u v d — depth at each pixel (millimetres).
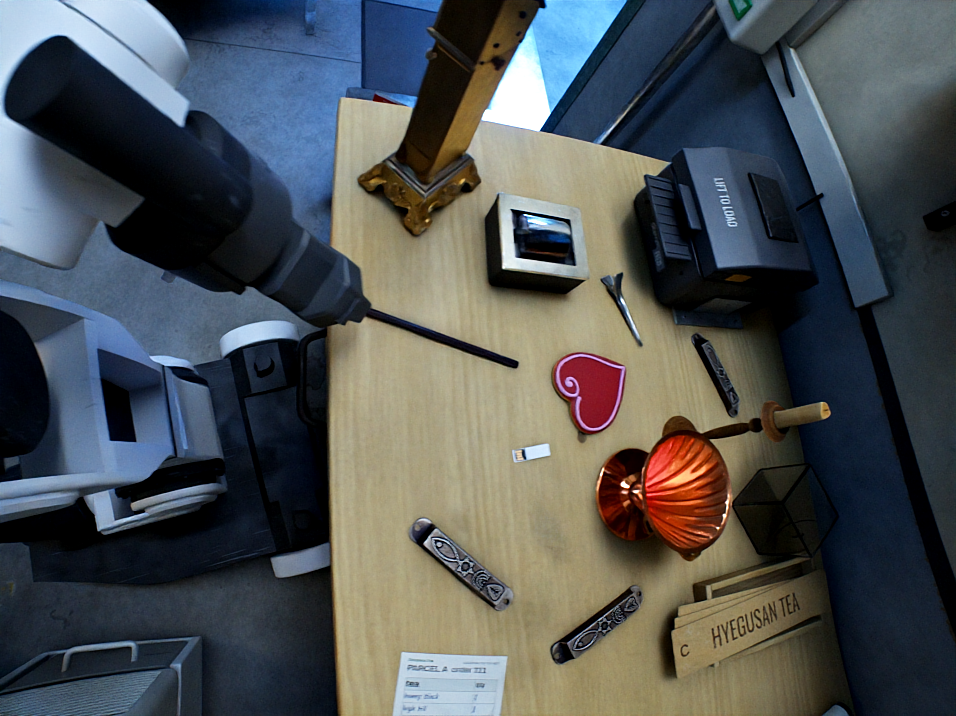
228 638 1024
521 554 440
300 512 960
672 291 556
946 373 456
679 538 419
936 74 468
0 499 262
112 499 774
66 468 345
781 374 635
